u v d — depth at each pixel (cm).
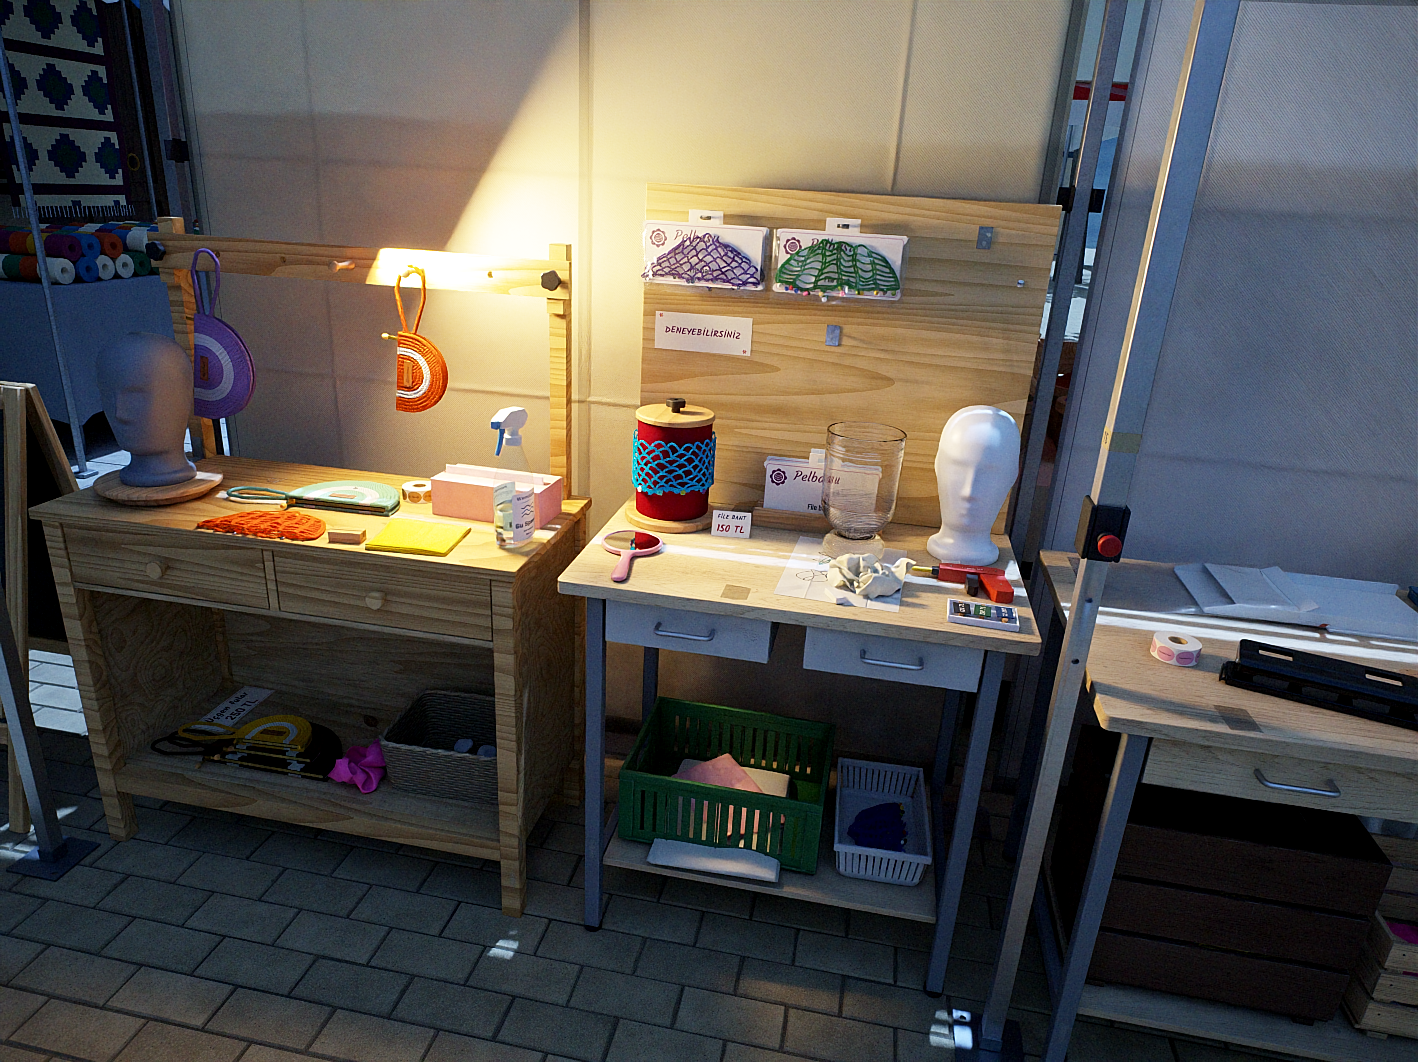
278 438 227.8
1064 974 152.7
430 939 183.6
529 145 192.3
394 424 220.6
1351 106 162.7
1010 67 170.9
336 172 202.3
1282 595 169.1
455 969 177.0
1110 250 177.8
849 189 183.3
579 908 193.5
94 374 418.2
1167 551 195.5
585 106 187.5
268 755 201.9
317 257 187.4
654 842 184.5
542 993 172.9
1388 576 188.7
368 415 221.1
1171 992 156.7
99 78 550.4
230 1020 164.1
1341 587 179.2
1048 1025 172.1
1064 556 190.0
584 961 180.5
